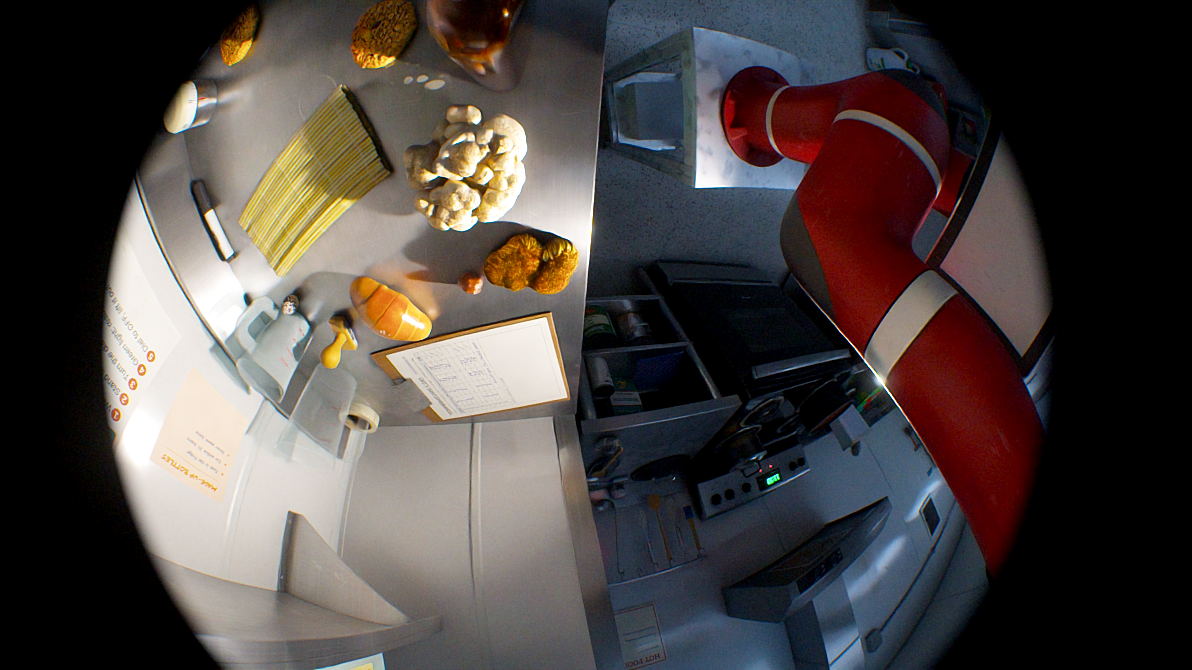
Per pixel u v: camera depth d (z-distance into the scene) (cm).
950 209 8.2
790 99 21.4
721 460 112.3
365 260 26.3
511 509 48.6
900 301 10.5
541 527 46.5
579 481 53.8
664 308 113.5
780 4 34.6
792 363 76.8
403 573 35.3
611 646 30.0
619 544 95.2
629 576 85.3
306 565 21.5
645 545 94.7
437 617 26.1
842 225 14.6
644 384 109.2
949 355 6.7
